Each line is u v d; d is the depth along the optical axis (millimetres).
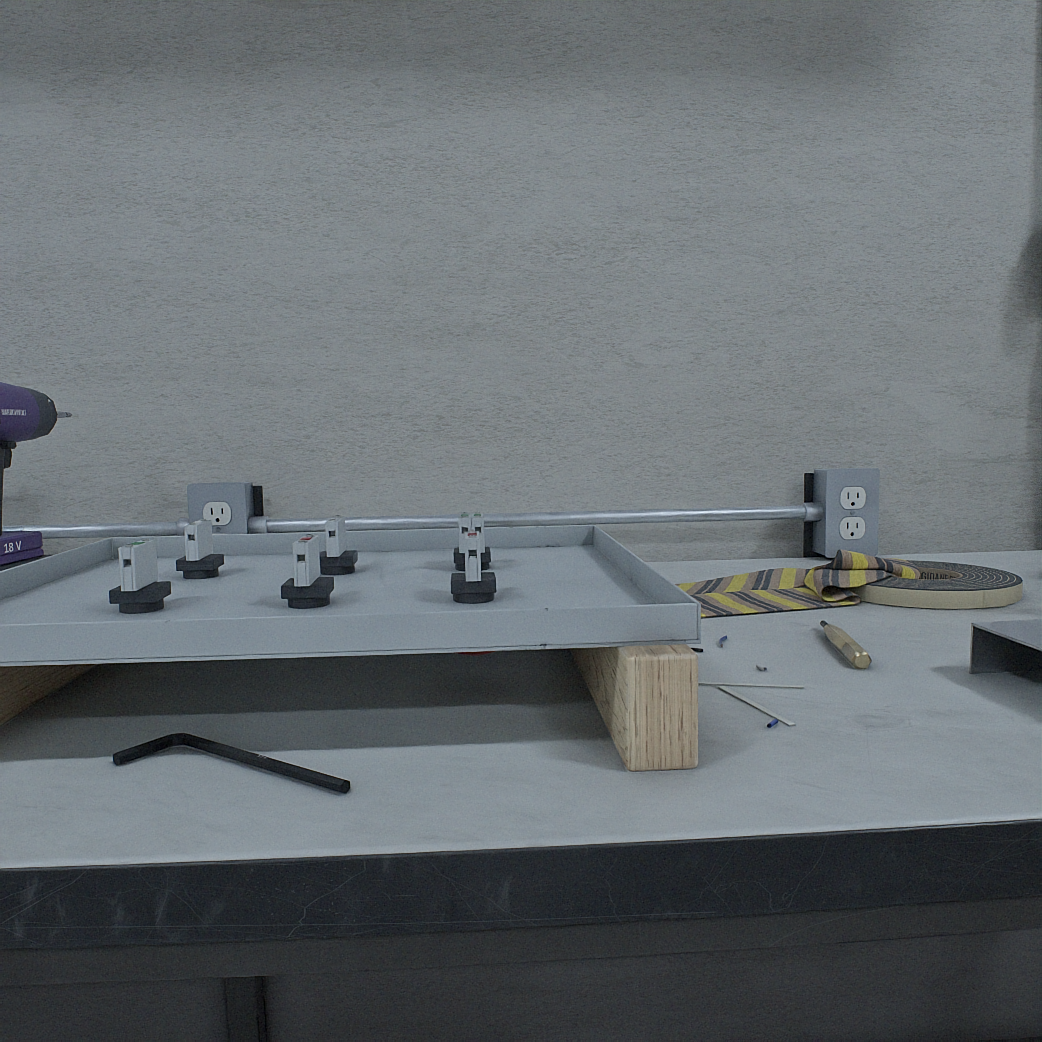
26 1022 1113
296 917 369
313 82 1100
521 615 454
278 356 1133
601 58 1118
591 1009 1159
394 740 500
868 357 1181
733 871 379
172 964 410
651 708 443
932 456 1200
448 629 453
